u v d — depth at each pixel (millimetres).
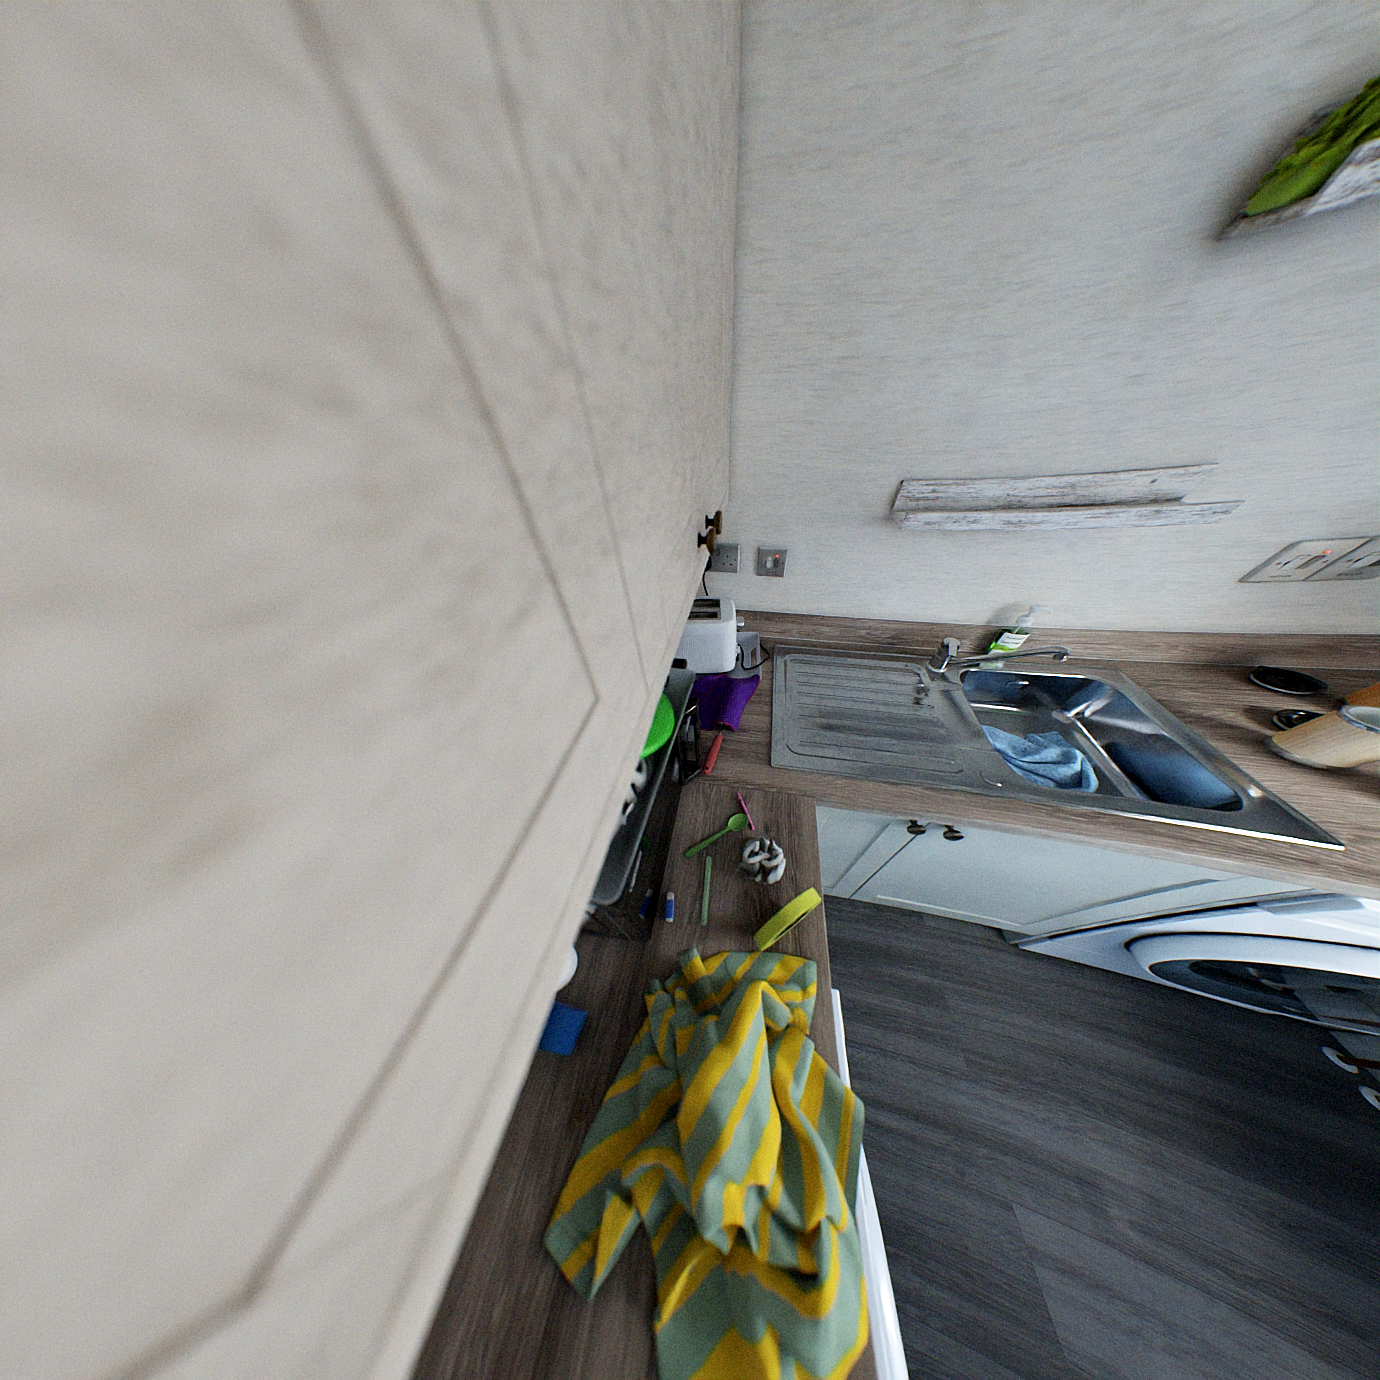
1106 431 752
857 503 877
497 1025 171
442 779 126
